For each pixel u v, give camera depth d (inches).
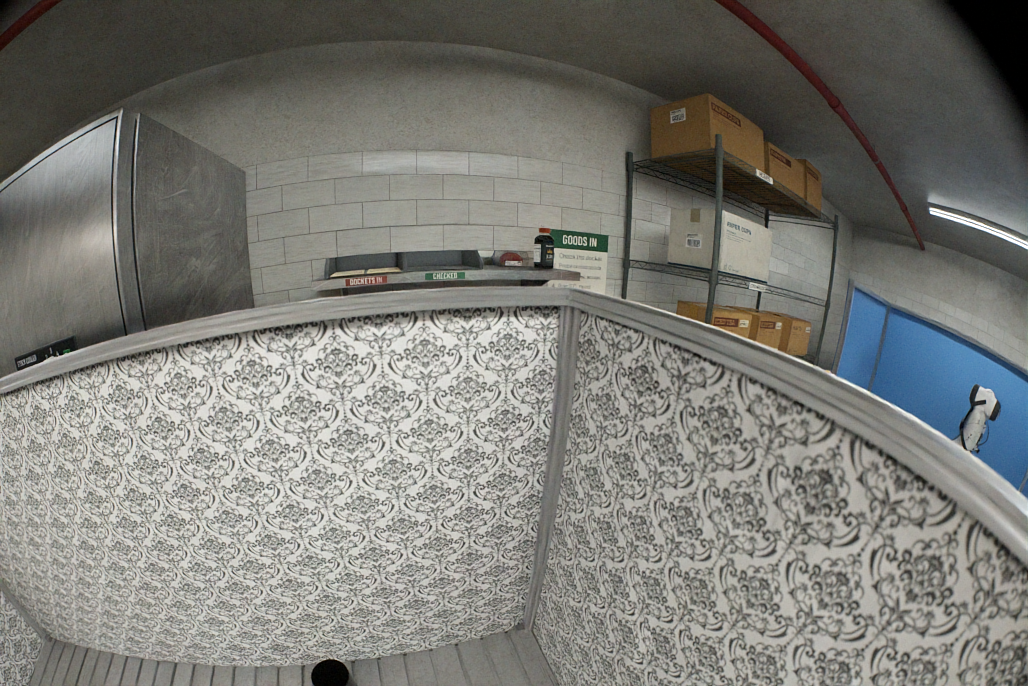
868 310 51.56
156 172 16.96
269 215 41.20
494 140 45.05
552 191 50.73
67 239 12.15
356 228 45.89
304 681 22.47
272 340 13.85
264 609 19.84
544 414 19.52
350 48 32.69
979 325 30.09
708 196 57.51
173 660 19.82
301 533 18.19
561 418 19.00
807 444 6.66
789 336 54.05
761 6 12.44
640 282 61.82
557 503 21.68
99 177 11.57
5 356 11.93
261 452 15.67
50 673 10.89
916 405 50.84
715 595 9.76
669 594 12.14
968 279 30.84
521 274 42.39
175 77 24.90
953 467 2.37
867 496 4.85
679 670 11.06
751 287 42.74
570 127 46.38
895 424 3.82
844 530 5.41
